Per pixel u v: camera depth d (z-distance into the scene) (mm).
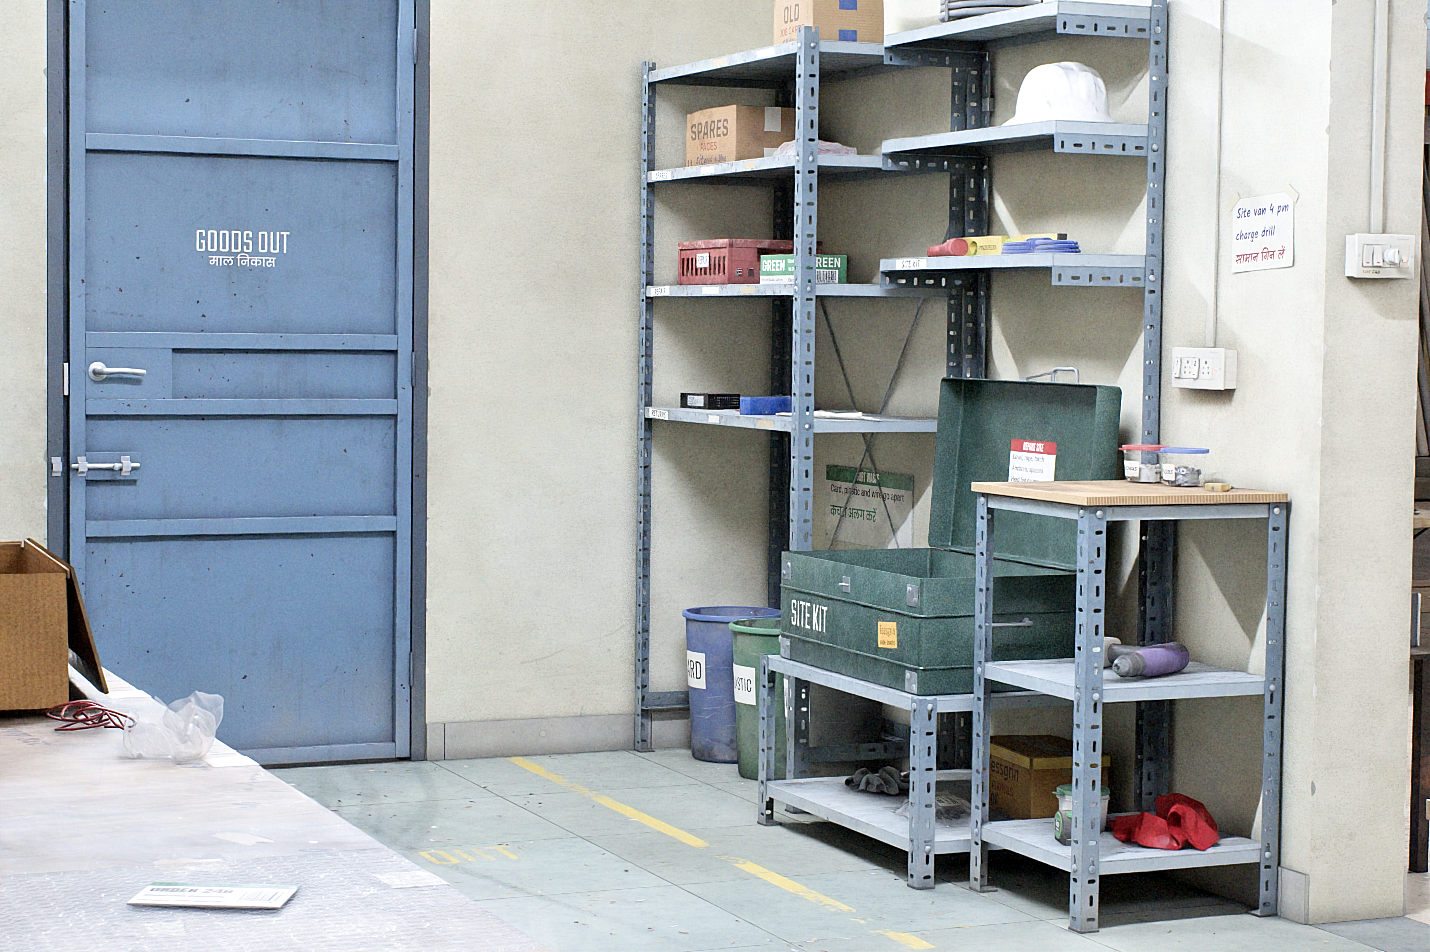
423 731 7210
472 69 7159
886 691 5767
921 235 6822
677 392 7447
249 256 6982
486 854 5961
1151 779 5820
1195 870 5706
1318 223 5305
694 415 7033
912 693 5707
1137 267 5775
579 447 7341
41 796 2141
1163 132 5777
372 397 7134
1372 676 5388
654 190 7362
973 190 6507
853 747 6559
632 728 7440
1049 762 5850
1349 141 5293
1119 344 5976
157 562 6932
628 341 7380
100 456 6827
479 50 7164
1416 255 5372
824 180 7287
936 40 6439
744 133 7020
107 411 6828
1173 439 5783
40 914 1720
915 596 5684
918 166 6540
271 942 1651
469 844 6072
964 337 6520
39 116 6719
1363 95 5300
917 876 5641
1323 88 5286
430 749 7210
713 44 7431
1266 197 5461
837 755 6543
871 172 7031
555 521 7326
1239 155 5548
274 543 7051
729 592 7544
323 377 7078
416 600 7181
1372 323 5339
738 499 7539
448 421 7188
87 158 6803
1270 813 5418
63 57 6770
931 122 6766
